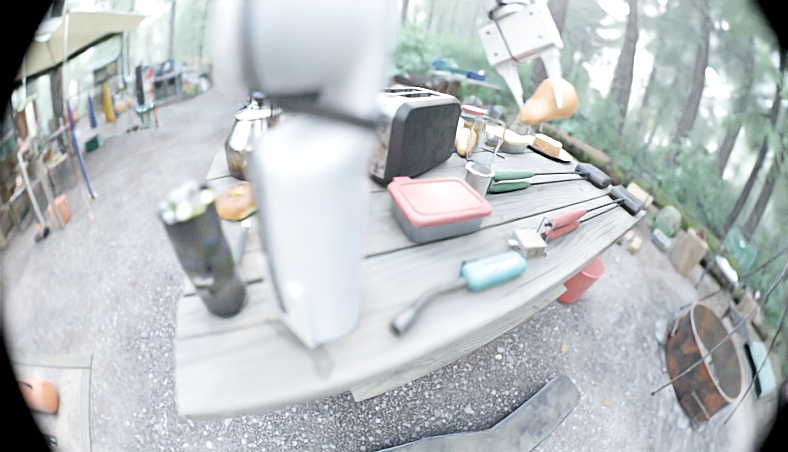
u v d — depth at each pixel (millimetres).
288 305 223
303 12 86
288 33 90
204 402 166
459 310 322
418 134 496
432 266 378
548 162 900
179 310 235
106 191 1383
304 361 236
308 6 85
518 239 421
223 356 213
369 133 144
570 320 1224
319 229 169
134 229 1163
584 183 813
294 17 86
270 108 458
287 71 110
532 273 395
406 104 438
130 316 741
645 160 5502
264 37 86
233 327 244
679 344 882
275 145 149
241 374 205
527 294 357
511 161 805
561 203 628
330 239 180
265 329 254
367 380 251
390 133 455
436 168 649
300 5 83
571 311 1279
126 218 1217
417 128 484
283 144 148
